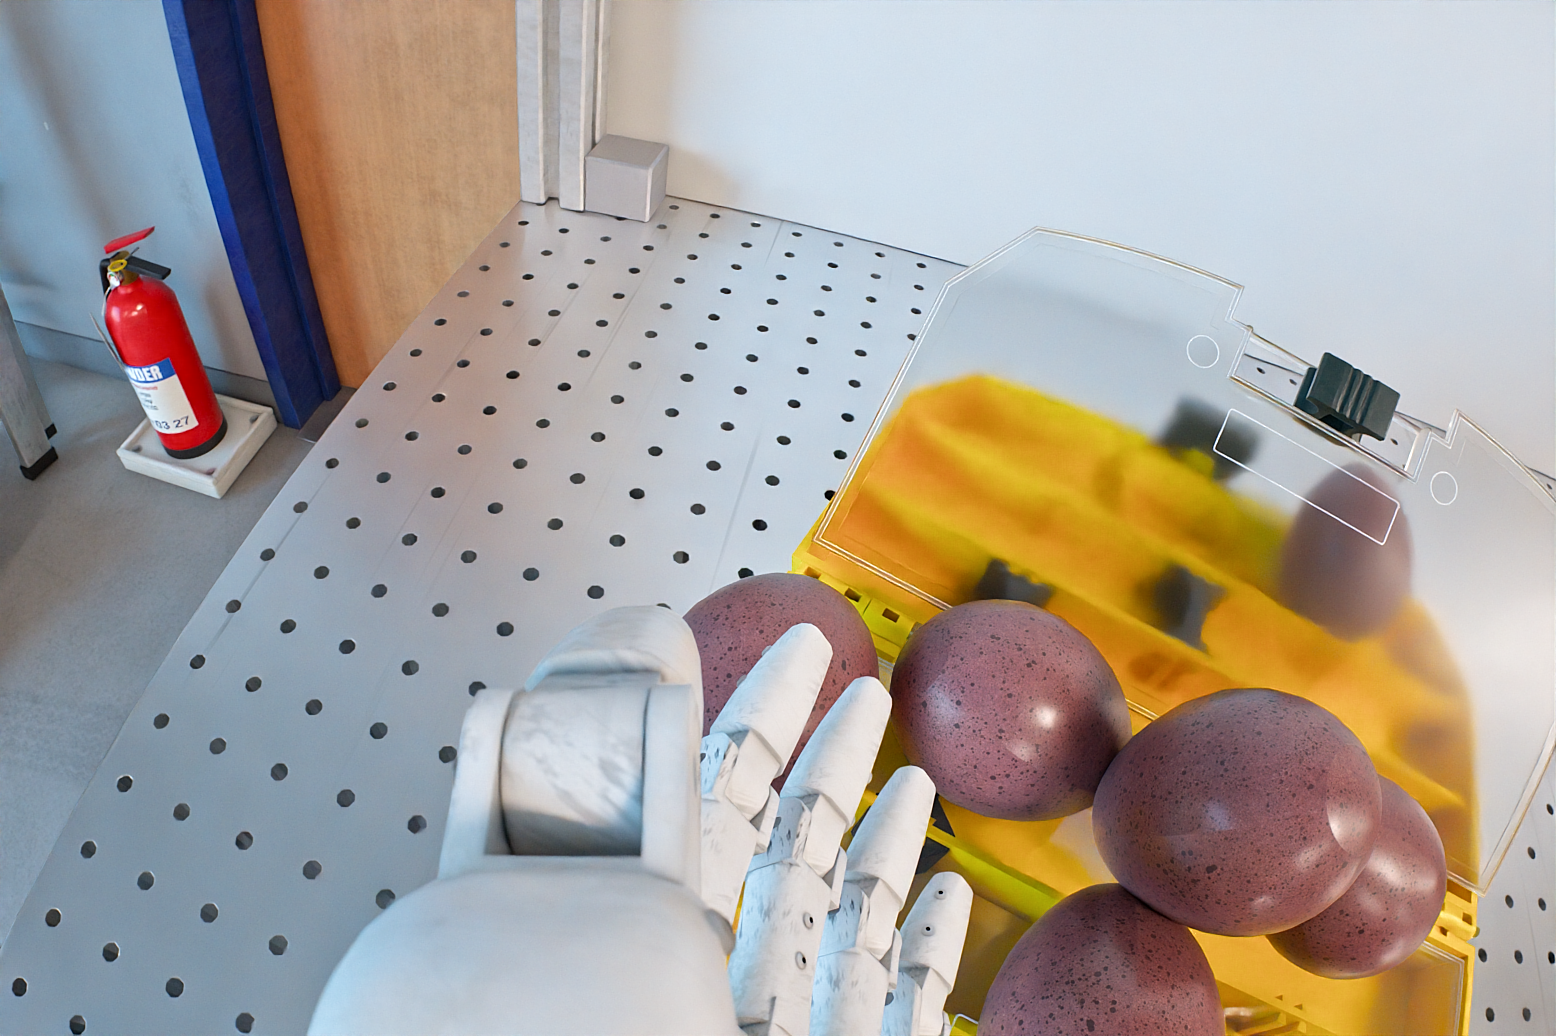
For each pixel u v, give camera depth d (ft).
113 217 3.595
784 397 1.236
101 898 0.644
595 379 1.209
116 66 2.894
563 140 1.400
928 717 0.654
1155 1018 0.467
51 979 0.580
